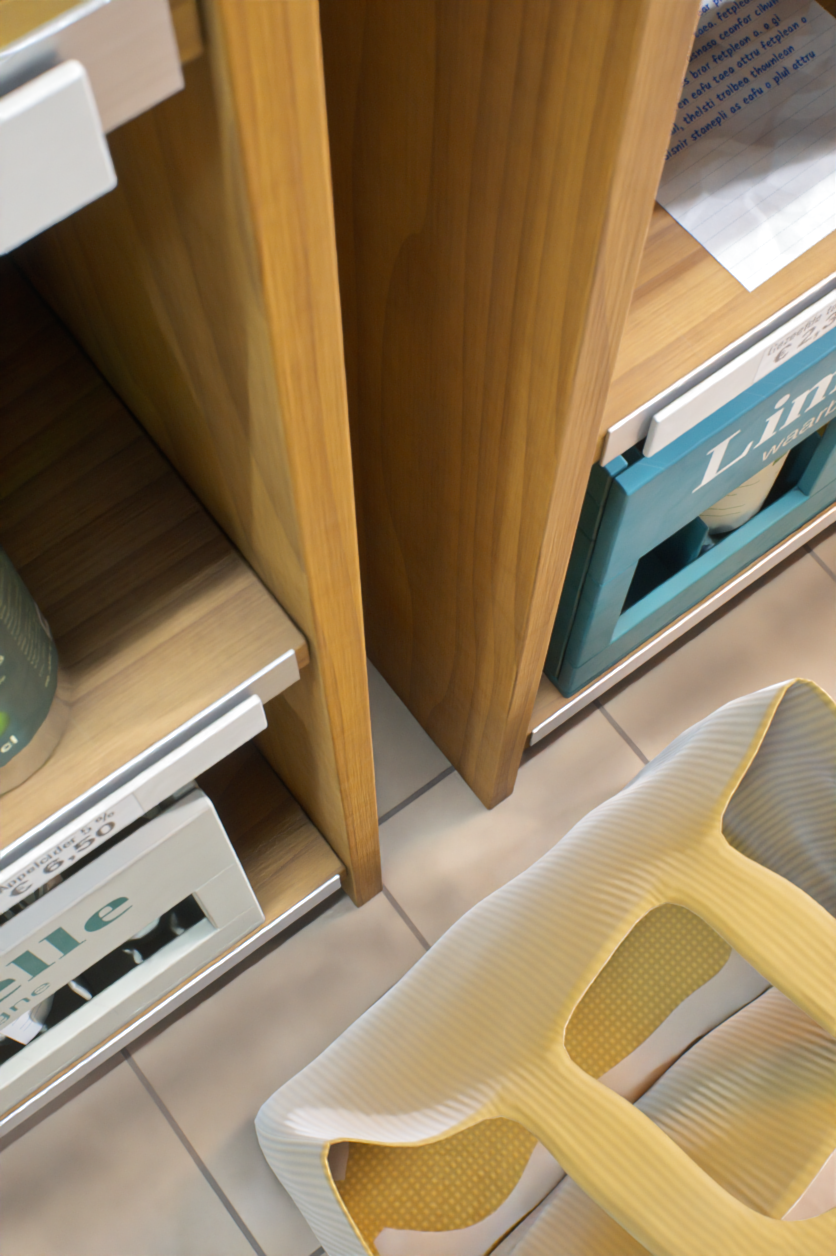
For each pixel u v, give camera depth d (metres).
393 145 0.547
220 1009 1.052
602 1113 0.758
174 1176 1.015
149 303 0.476
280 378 0.404
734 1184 0.808
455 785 1.106
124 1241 1.001
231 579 0.599
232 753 0.990
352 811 0.835
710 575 0.980
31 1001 0.756
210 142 0.329
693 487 0.784
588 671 0.974
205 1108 1.029
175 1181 1.014
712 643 1.143
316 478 0.468
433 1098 0.811
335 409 0.439
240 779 0.984
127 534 0.605
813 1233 0.768
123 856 0.683
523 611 0.747
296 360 0.402
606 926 0.804
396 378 0.699
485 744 0.982
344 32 0.525
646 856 0.826
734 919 0.784
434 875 1.084
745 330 0.637
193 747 0.577
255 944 0.959
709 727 0.884
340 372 0.423
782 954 0.780
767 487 0.961
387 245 0.610
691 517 0.830
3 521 0.607
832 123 0.673
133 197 0.413
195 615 0.593
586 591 0.846
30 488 0.612
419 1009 0.881
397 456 0.770
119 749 0.575
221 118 0.313
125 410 0.624
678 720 1.123
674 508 0.793
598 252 0.469
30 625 0.514
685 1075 0.892
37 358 0.632
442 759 1.113
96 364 0.630
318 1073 0.915
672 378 0.629
